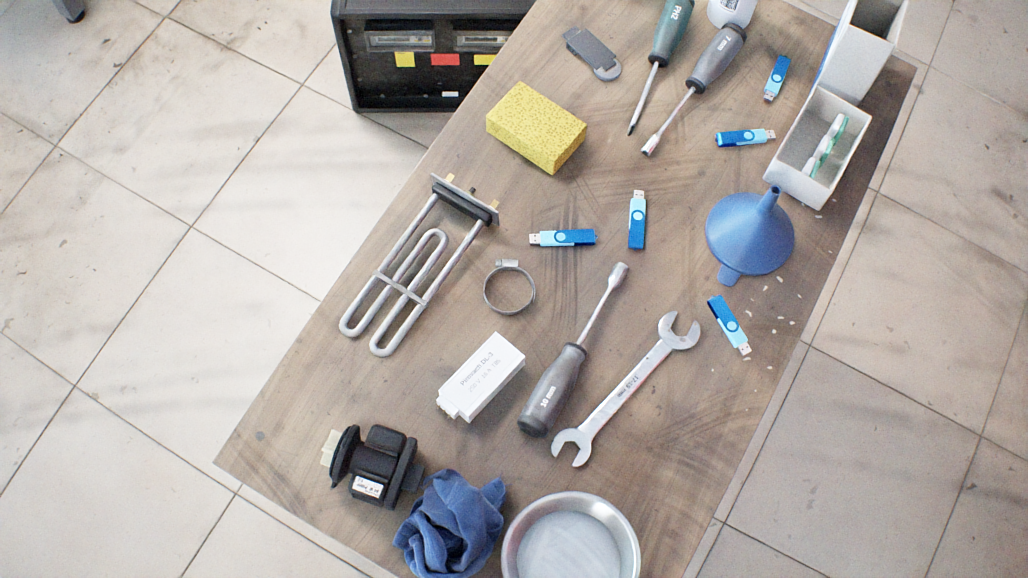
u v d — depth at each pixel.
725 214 1.008
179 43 2.064
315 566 1.634
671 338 0.971
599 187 1.046
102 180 1.922
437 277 0.982
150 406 1.737
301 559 1.638
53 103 1.995
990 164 2.009
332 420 0.934
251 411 0.934
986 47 2.141
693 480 0.921
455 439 0.931
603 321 0.984
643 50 1.121
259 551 1.640
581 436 0.928
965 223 1.947
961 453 1.747
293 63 2.048
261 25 2.088
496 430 0.936
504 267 0.995
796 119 1.032
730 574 1.650
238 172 1.938
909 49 2.125
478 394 0.921
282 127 1.983
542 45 1.119
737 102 1.097
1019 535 1.682
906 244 1.922
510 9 1.676
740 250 0.994
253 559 1.634
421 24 1.746
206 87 2.019
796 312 0.995
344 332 0.963
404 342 0.969
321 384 0.948
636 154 1.064
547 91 1.093
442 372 0.957
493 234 1.019
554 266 1.007
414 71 1.891
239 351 1.787
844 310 1.859
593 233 1.014
